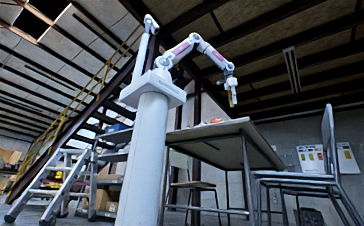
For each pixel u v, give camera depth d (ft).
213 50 4.338
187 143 4.357
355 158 11.757
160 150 2.739
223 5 7.925
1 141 47.911
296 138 14.247
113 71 29.828
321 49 9.696
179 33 9.407
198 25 8.904
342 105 13.870
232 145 4.597
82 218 7.492
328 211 11.495
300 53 10.043
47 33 23.414
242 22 8.594
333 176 2.829
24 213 7.652
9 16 21.382
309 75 11.528
